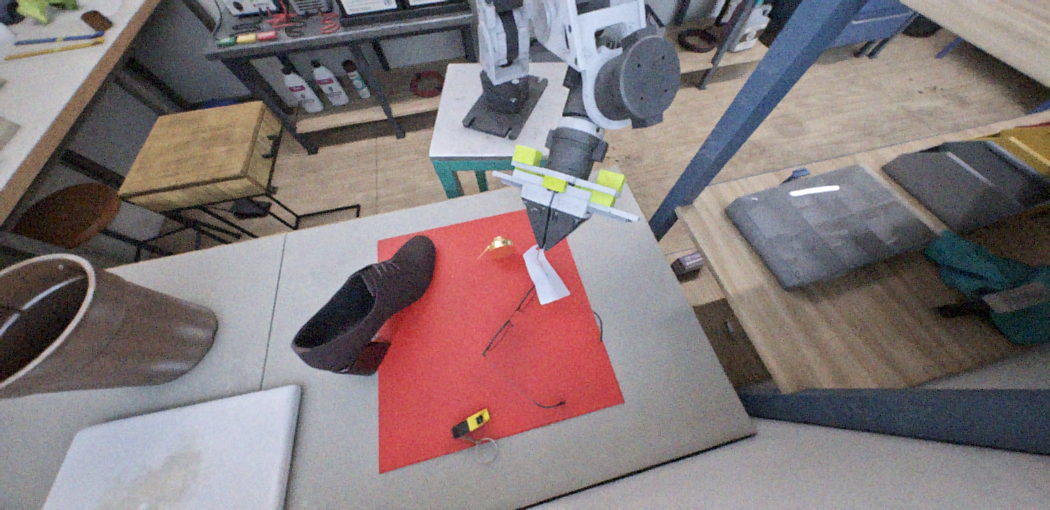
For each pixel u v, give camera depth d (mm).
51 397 404
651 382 401
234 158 881
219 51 1217
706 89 2011
